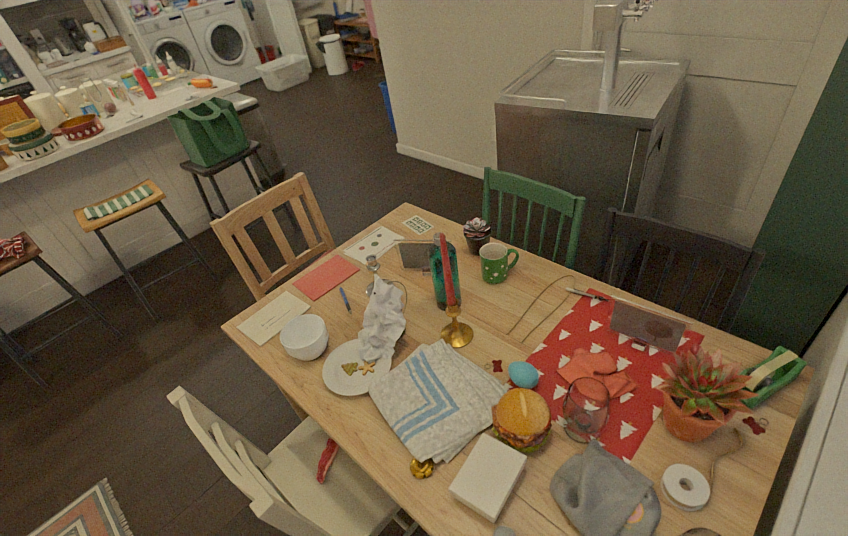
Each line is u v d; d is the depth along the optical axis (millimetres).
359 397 1073
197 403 1025
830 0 1587
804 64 1726
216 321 2455
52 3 4157
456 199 3067
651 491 812
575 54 2254
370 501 1170
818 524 714
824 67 1691
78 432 2015
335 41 5408
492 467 856
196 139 2378
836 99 1115
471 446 942
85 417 2075
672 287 2191
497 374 1069
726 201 2224
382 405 1008
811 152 1211
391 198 3195
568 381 1020
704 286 2168
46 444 1989
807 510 730
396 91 3341
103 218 2194
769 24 1736
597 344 1096
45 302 2665
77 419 2072
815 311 1441
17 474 1893
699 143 2157
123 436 1966
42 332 2586
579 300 1213
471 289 1304
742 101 1940
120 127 2372
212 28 5331
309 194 1781
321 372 1146
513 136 1861
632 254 2138
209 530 1610
